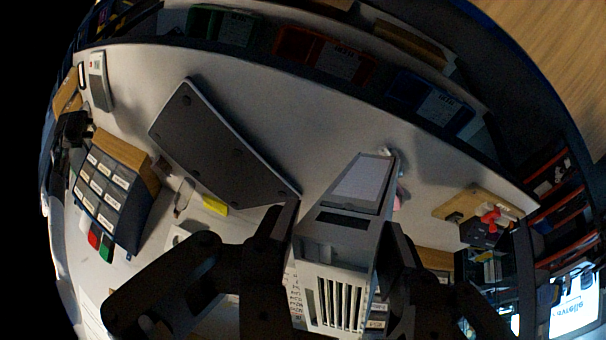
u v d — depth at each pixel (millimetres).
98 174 274
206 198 489
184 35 385
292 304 528
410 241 109
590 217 2055
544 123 1119
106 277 243
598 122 180
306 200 451
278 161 360
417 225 493
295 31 461
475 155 317
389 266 94
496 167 338
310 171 373
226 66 217
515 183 354
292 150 336
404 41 680
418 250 579
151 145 347
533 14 118
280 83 241
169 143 301
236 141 295
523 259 1195
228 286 63
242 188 400
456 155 308
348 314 137
